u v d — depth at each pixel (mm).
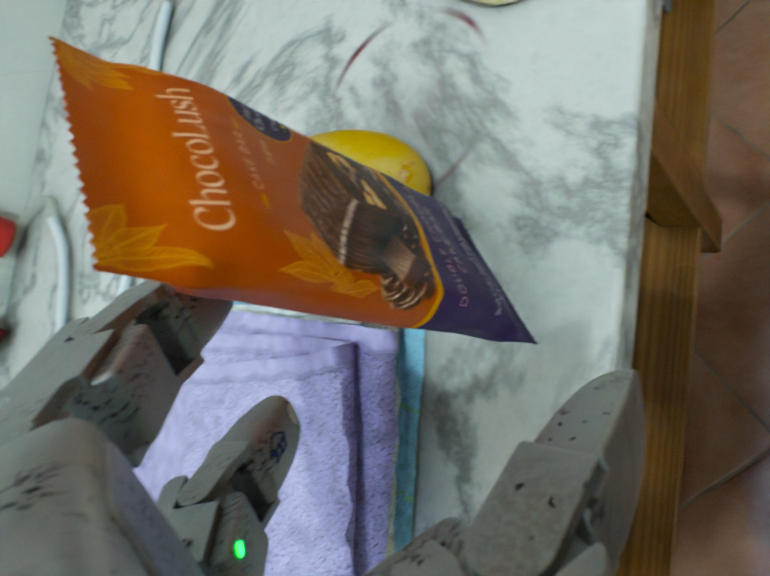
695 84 893
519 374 265
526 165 279
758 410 937
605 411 104
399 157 278
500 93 294
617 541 97
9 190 643
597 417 103
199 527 152
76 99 136
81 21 638
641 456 113
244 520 158
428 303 196
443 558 86
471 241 287
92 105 139
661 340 867
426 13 333
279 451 189
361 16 365
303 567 265
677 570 970
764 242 968
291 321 315
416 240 209
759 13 1025
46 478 84
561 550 83
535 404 258
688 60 905
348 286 164
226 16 460
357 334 276
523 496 92
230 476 172
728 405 963
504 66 295
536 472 95
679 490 829
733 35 1046
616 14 263
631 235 252
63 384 117
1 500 82
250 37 435
